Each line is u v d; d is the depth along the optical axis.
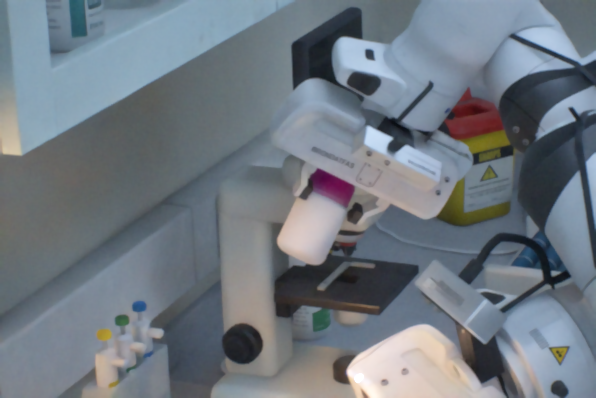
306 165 1.788
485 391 1.255
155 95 2.234
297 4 2.634
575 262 1.225
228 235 2.113
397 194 1.803
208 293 2.418
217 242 2.337
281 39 2.591
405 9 2.951
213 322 2.423
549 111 1.651
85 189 2.090
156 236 2.169
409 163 1.698
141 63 1.530
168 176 2.290
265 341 2.143
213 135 2.405
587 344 1.264
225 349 2.127
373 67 1.713
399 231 2.790
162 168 2.272
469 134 2.733
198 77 2.345
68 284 2.016
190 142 2.341
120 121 2.155
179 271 2.238
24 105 1.358
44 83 1.382
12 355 1.880
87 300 2.022
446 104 1.725
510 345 1.276
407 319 2.456
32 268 1.994
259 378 2.157
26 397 1.916
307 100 1.736
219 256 2.345
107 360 1.853
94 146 2.100
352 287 2.084
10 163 1.929
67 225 2.058
